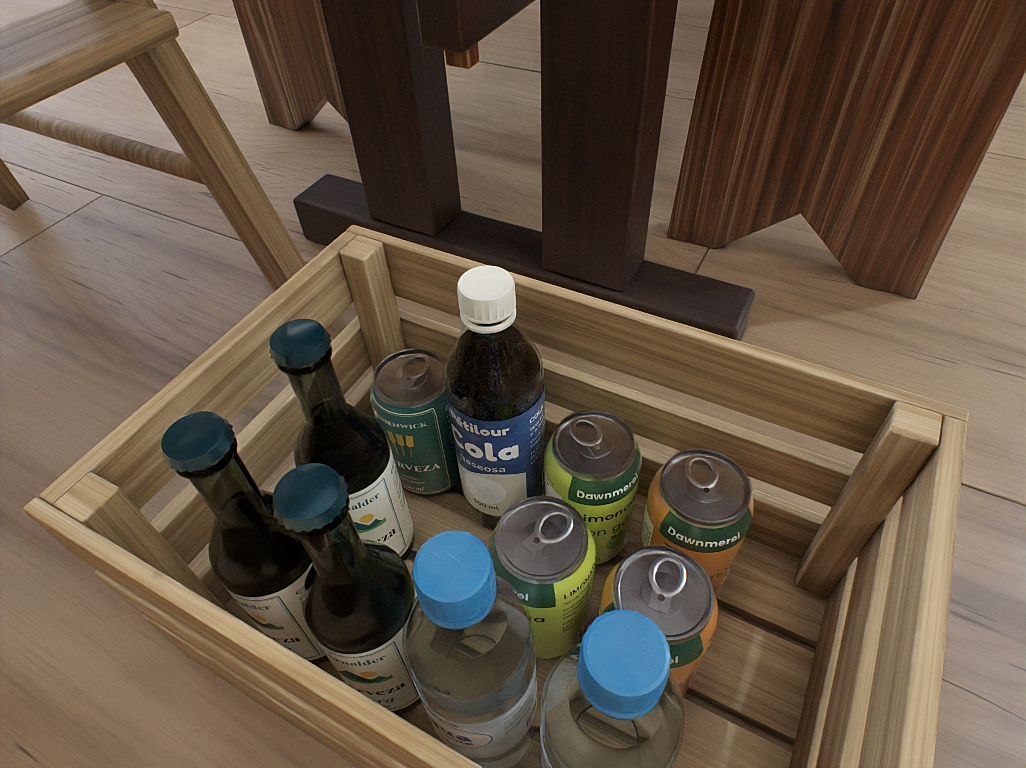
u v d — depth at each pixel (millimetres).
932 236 656
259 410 643
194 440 310
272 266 671
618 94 509
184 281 786
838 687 363
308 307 469
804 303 713
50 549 549
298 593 389
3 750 446
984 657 459
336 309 498
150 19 456
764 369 393
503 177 915
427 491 538
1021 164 880
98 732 451
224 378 419
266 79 988
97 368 692
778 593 484
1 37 443
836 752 324
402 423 473
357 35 588
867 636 351
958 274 735
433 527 534
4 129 1081
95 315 751
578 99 528
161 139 1034
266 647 284
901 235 670
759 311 708
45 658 487
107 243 847
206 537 453
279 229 652
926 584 291
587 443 434
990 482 553
